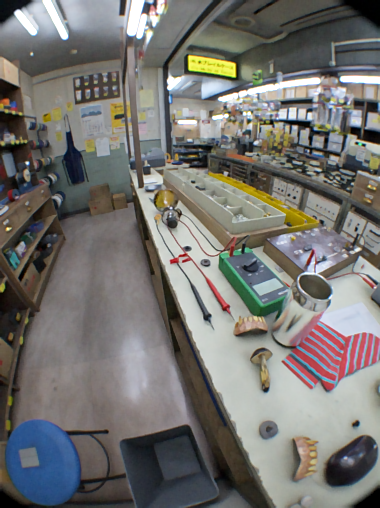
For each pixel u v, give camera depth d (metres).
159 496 0.294
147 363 0.959
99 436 0.595
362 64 0.573
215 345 0.283
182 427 0.447
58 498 0.156
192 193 0.683
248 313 0.333
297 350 0.256
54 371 0.847
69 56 1.250
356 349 0.232
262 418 0.182
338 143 1.956
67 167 2.436
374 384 0.173
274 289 0.326
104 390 0.805
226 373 0.243
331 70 0.883
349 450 0.098
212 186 0.717
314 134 2.529
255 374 0.237
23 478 0.162
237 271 0.372
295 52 1.031
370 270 0.407
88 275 1.593
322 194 1.425
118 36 1.121
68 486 0.198
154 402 0.775
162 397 0.799
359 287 0.359
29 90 1.407
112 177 2.820
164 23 0.877
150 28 0.457
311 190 1.535
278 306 0.320
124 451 0.349
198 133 5.695
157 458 0.536
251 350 0.271
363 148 1.191
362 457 0.079
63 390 0.763
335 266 0.383
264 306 0.298
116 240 2.096
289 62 1.167
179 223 0.647
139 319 1.218
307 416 0.170
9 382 0.636
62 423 0.607
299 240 0.465
